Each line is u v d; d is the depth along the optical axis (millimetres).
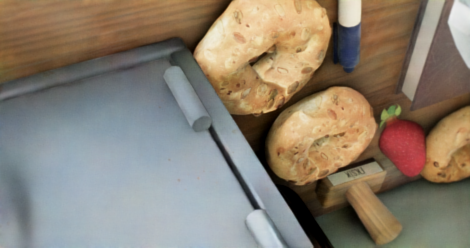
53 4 309
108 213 269
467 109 541
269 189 279
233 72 358
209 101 318
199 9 350
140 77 331
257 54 356
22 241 258
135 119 309
